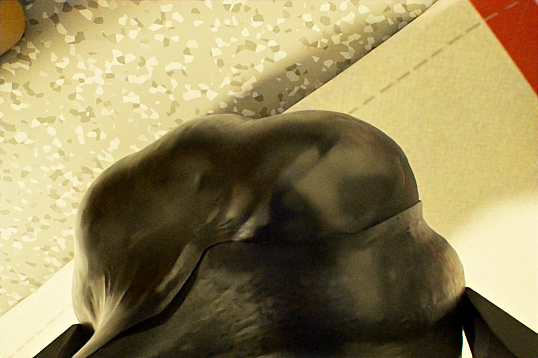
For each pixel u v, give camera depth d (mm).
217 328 80
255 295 83
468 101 138
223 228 86
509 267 166
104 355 69
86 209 99
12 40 115
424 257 85
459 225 156
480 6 124
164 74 131
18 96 130
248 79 133
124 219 93
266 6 125
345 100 134
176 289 83
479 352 89
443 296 83
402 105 136
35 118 133
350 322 77
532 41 127
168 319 81
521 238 161
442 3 125
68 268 150
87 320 95
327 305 79
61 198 144
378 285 79
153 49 128
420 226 90
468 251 161
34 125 134
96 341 74
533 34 126
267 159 83
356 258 80
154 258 89
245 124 97
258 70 132
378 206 82
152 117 135
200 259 88
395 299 78
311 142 83
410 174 92
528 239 161
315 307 79
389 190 84
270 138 86
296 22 127
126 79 130
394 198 85
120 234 93
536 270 167
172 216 90
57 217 146
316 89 136
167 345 75
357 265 80
